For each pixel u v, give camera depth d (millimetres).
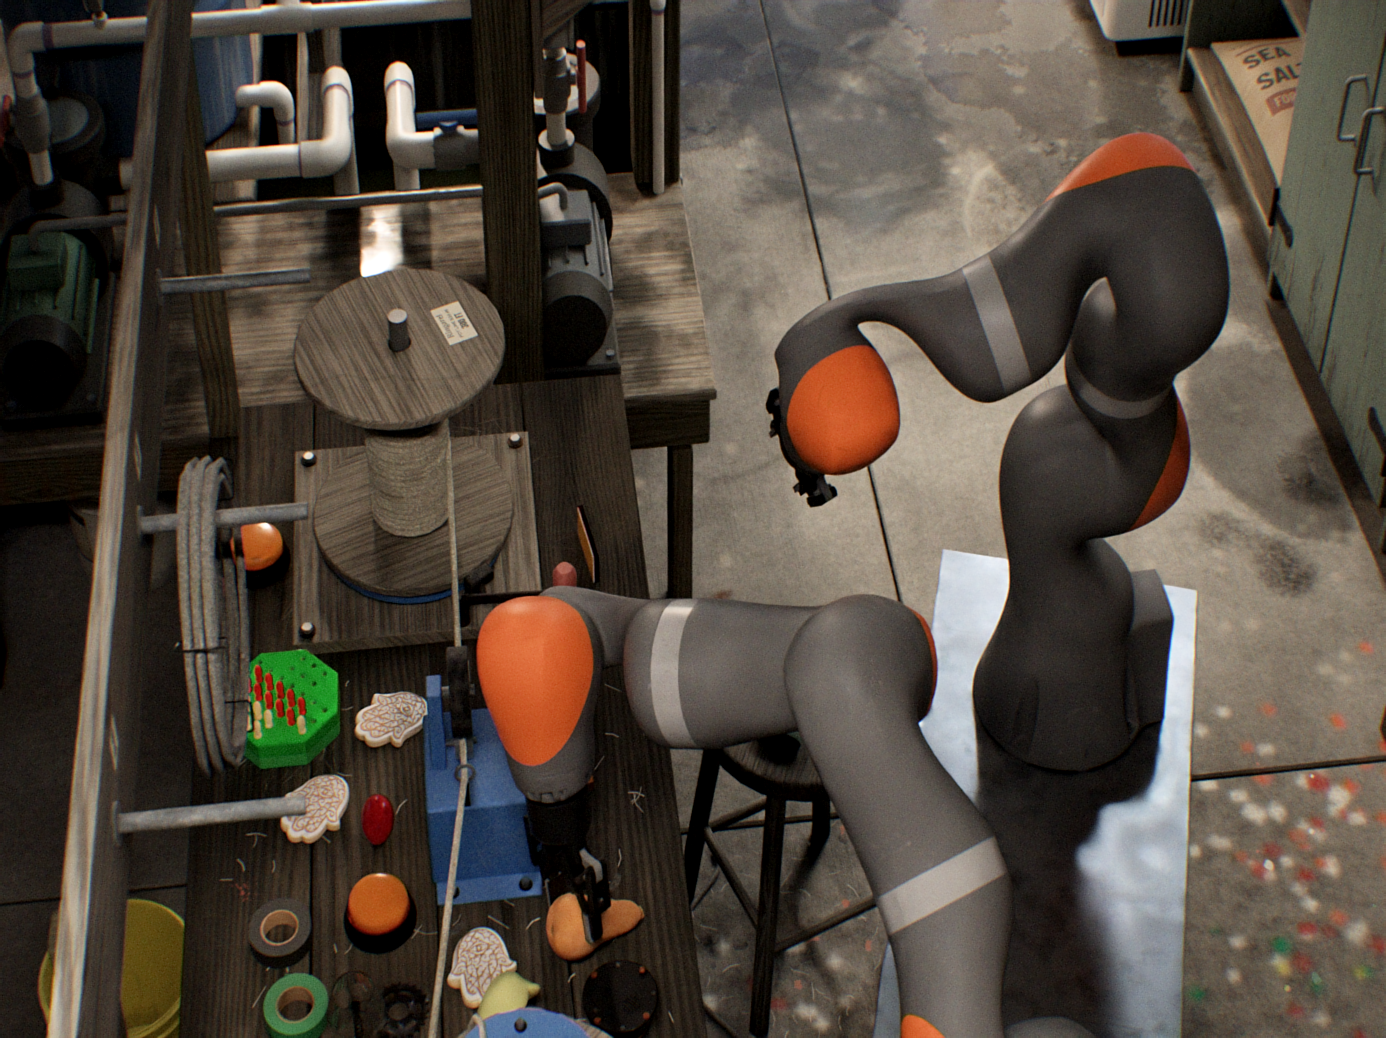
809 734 2274
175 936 3505
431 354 2960
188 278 2379
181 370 3973
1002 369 2555
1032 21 5601
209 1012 2654
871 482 4516
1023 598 3022
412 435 2994
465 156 4133
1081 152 5236
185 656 2089
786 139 5268
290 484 3252
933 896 2261
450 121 4115
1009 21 5601
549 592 2579
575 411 3356
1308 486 4490
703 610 2412
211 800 2865
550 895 2702
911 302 2576
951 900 2258
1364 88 4252
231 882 2780
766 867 3474
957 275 2580
